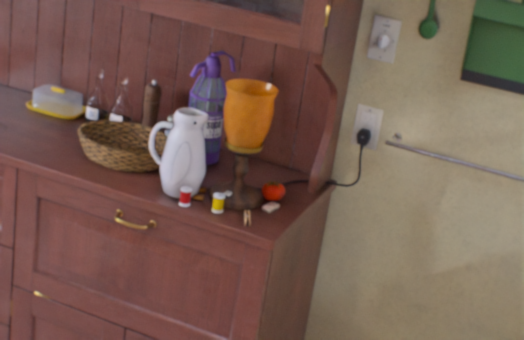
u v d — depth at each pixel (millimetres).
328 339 2732
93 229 2379
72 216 2398
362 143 2472
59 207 2410
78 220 2393
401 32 2373
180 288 2321
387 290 2606
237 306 2266
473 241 2461
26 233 2472
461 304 2528
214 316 2304
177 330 2363
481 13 2217
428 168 2451
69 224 2405
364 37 2417
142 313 2393
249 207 2289
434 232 2498
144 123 2634
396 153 2475
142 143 2557
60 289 2482
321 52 2163
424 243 2519
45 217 2436
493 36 2265
